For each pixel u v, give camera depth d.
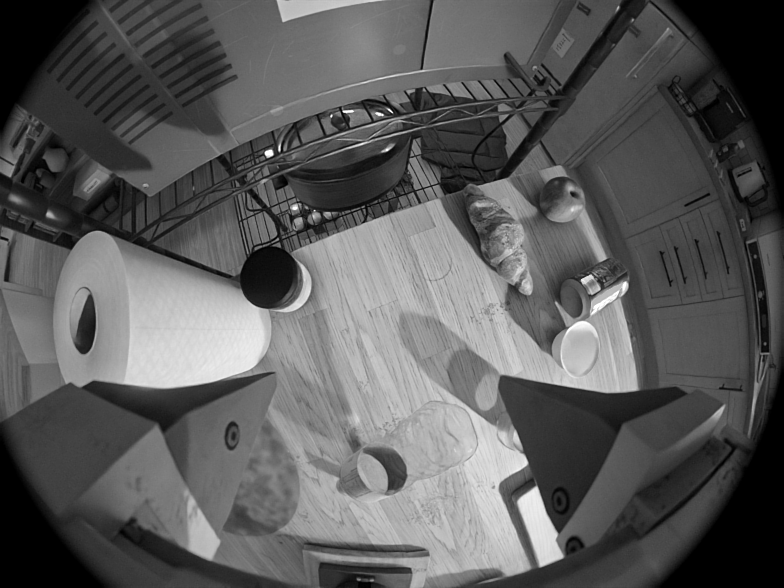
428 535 0.292
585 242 0.359
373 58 0.182
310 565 0.262
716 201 0.488
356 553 0.276
